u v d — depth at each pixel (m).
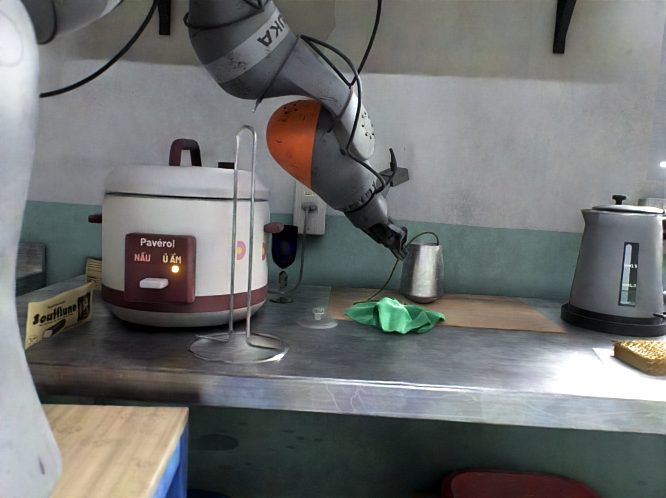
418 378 0.685
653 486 1.295
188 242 0.778
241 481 1.326
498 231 1.240
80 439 0.559
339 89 0.827
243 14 0.733
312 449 1.311
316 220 1.214
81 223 1.268
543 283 1.250
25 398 0.458
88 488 0.474
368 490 1.318
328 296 1.150
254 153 0.729
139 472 0.503
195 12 0.738
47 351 0.712
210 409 1.308
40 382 0.680
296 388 0.670
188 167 0.816
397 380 0.674
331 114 0.851
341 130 0.836
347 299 1.116
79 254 1.276
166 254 0.780
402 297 1.166
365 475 1.314
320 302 1.089
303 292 1.178
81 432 0.574
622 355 0.796
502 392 0.664
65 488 0.472
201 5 0.724
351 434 1.304
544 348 0.848
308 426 1.305
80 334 0.793
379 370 0.707
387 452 1.306
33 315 0.717
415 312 0.940
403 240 1.012
